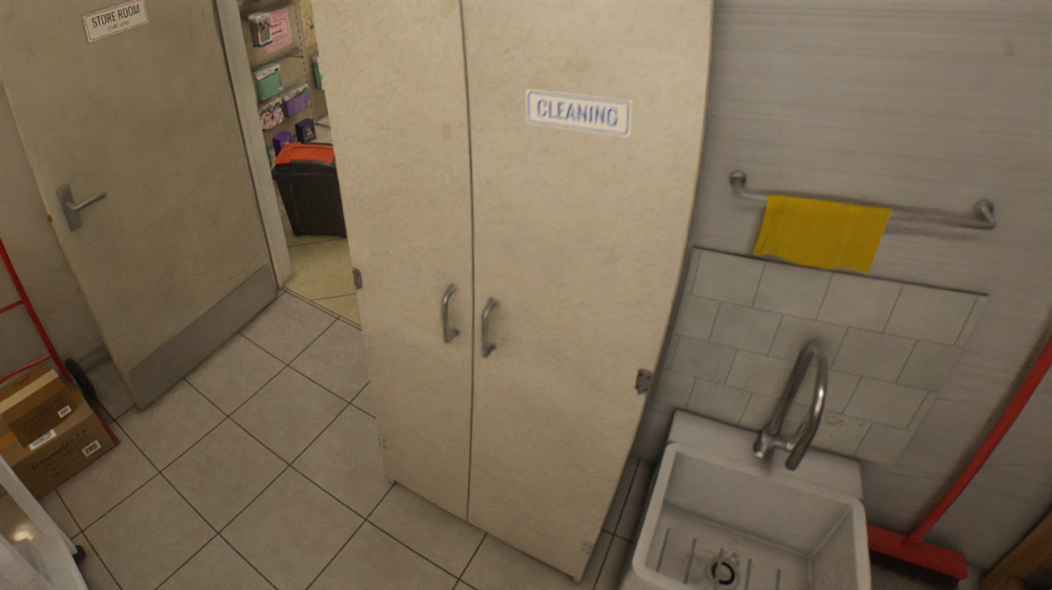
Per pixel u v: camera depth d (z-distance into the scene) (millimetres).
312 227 2707
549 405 776
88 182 1542
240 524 1172
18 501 934
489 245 796
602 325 675
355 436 1463
